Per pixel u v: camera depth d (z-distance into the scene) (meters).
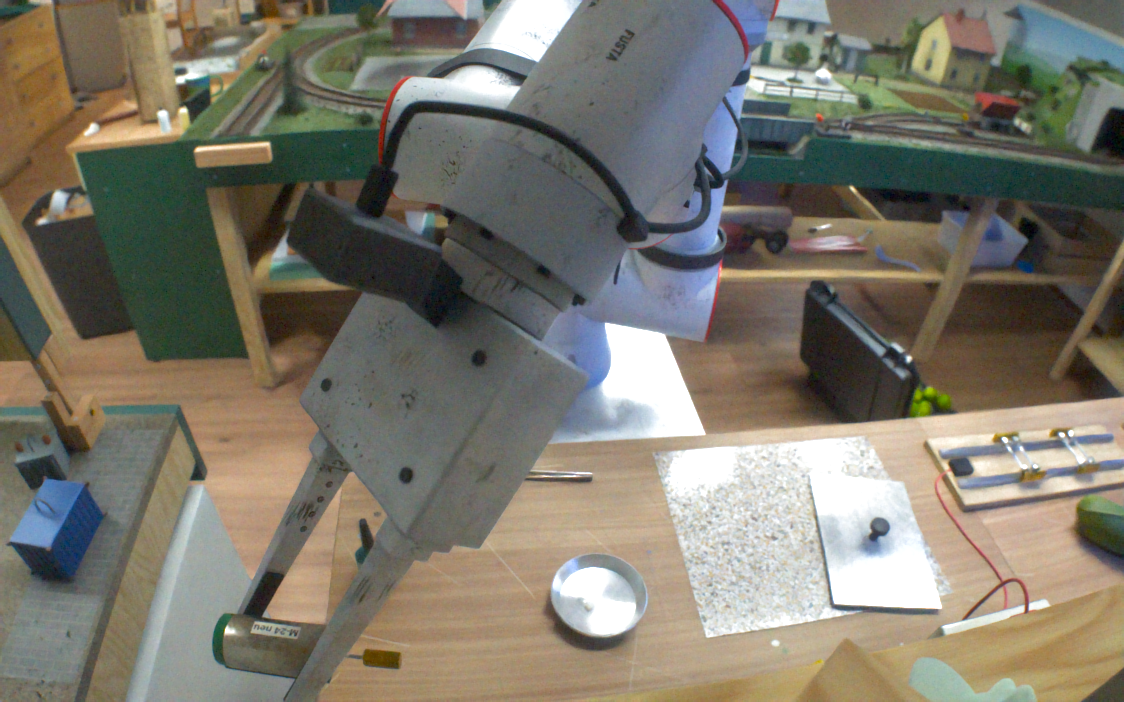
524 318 0.266
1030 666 0.223
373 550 0.264
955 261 2.049
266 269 1.924
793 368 2.247
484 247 0.258
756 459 0.822
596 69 0.250
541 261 0.252
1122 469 0.806
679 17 0.249
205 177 1.512
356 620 0.266
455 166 0.372
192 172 1.497
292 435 1.873
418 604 0.642
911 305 2.624
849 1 4.441
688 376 2.183
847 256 2.191
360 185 3.184
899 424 0.885
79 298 2.038
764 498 0.772
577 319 0.885
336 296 2.431
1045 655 0.226
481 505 0.260
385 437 0.262
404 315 0.281
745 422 2.025
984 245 2.154
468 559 0.689
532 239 0.250
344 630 0.264
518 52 0.410
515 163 0.252
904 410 1.656
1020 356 2.391
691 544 0.717
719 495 0.774
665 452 0.825
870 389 1.720
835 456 0.831
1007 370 2.311
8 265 0.563
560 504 0.755
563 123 0.250
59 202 1.908
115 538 0.605
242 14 5.931
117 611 0.569
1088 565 0.689
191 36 5.987
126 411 0.751
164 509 0.705
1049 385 2.252
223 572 0.872
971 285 2.806
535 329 0.273
